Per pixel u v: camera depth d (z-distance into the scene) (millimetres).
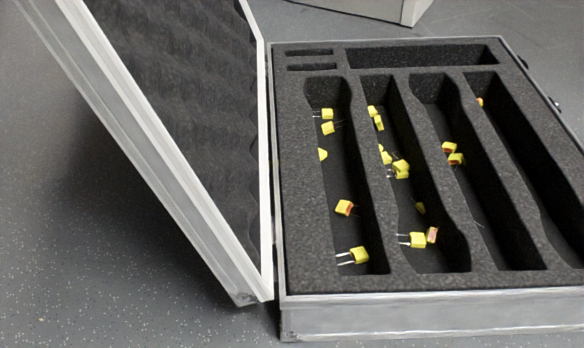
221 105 469
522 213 458
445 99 647
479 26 842
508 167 503
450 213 460
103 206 555
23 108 695
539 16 865
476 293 397
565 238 496
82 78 271
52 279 485
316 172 503
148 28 350
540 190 538
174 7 416
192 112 393
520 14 871
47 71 765
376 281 404
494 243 493
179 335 439
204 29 485
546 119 559
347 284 403
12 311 459
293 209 467
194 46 437
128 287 476
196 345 432
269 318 449
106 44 258
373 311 407
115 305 462
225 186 416
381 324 418
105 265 496
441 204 473
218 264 367
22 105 700
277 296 427
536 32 823
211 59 475
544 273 407
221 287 474
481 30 831
